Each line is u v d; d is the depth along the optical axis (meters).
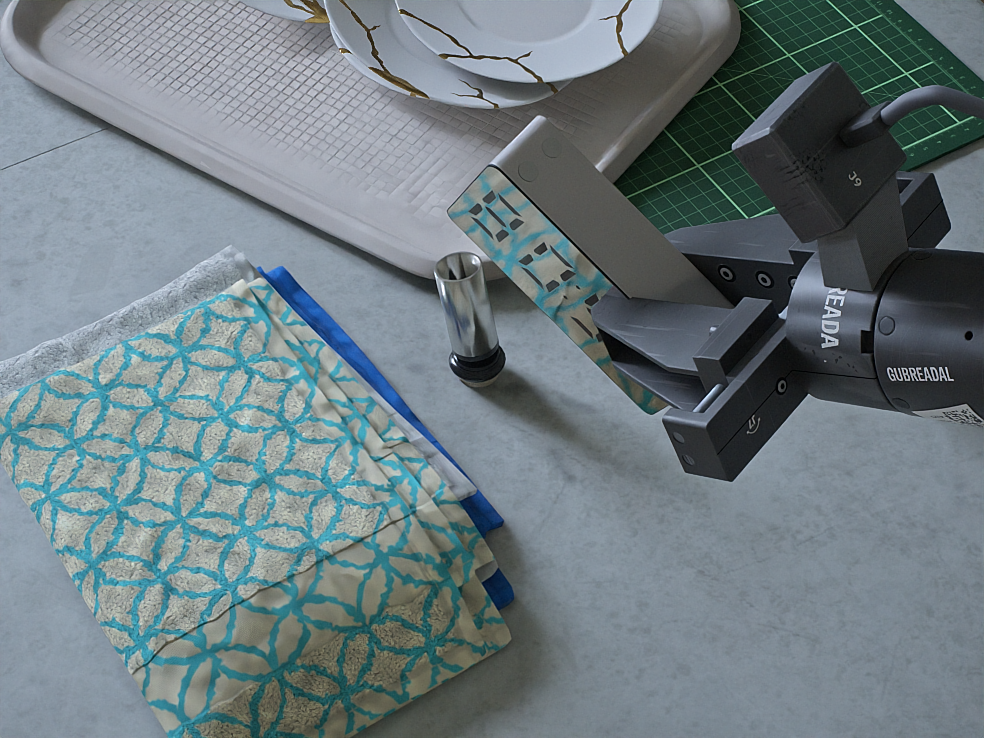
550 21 1.245
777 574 1.038
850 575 1.037
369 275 1.169
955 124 1.237
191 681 0.960
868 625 1.018
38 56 1.275
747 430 0.728
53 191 1.214
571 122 1.239
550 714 0.989
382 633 0.984
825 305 0.724
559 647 1.012
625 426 1.099
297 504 1.011
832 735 0.980
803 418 1.101
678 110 1.235
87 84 1.256
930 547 1.047
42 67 1.256
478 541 1.019
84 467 1.026
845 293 0.720
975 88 1.257
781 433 1.095
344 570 0.989
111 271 1.173
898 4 1.311
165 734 0.984
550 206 0.799
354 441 1.035
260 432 1.039
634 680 1.000
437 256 1.153
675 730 0.982
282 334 1.085
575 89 1.257
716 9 1.289
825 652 1.009
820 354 0.727
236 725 0.956
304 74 1.268
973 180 1.212
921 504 1.064
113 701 0.996
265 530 1.001
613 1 1.252
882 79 1.263
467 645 0.999
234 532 1.001
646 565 1.042
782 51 1.280
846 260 0.710
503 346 1.135
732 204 1.197
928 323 0.693
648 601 1.029
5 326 1.148
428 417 1.104
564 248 0.805
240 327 1.083
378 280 1.167
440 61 1.226
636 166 1.217
